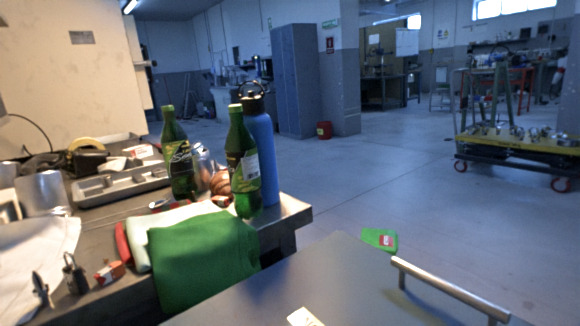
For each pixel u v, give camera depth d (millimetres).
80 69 1340
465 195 2515
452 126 4974
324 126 4758
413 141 4292
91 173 1017
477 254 1767
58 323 399
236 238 540
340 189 2869
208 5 7222
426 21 9453
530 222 2041
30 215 624
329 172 3355
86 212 722
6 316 399
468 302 364
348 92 4744
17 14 1190
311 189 2932
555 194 2392
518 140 2585
